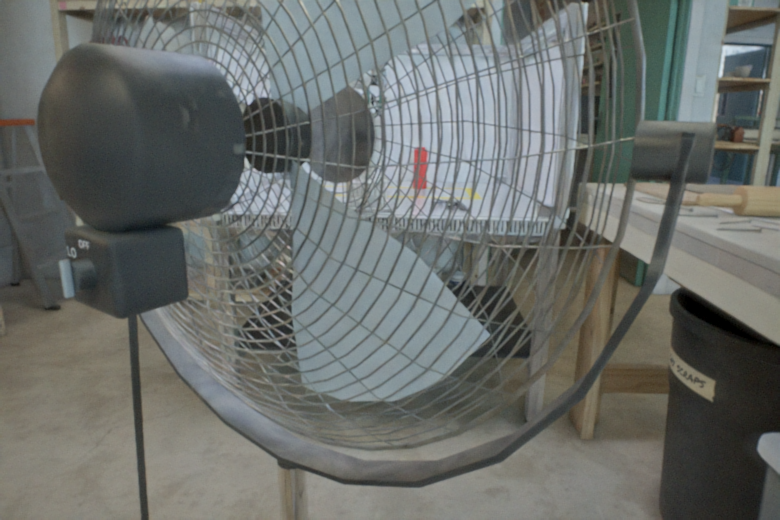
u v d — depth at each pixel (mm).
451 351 495
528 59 2092
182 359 794
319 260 599
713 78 2757
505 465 1516
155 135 386
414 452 1573
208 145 426
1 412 1727
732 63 7582
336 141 671
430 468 566
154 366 2089
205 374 791
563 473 1481
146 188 395
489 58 2225
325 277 599
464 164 2346
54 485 1388
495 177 384
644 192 1387
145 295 437
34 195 3070
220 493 1382
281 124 556
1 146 2991
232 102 447
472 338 474
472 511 1332
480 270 3072
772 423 980
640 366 1644
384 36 503
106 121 374
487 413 503
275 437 711
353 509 1335
